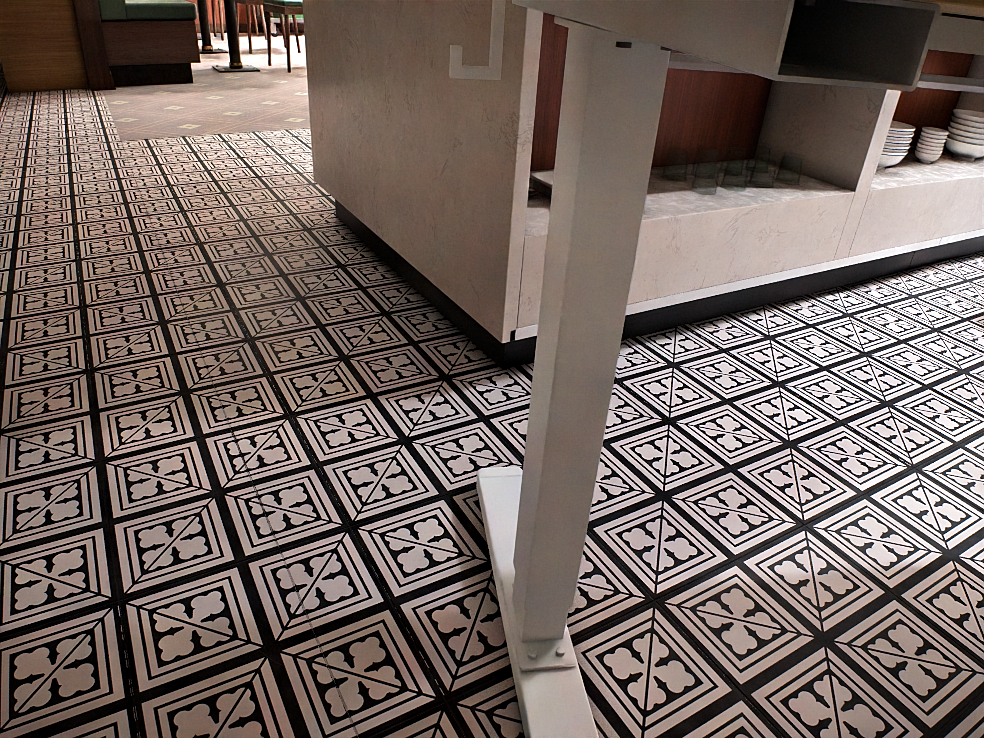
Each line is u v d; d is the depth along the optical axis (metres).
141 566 0.866
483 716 0.721
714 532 0.987
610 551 0.943
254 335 1.413
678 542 0.966
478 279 1.260
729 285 1.494
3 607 0.793
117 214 2.008
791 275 1.598
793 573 0.925
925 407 1.324
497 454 1.117
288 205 2.158
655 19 0.331
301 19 6.875
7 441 1.063
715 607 0.867
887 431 1.242
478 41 1.083
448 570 0.897
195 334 1.402
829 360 1.471
